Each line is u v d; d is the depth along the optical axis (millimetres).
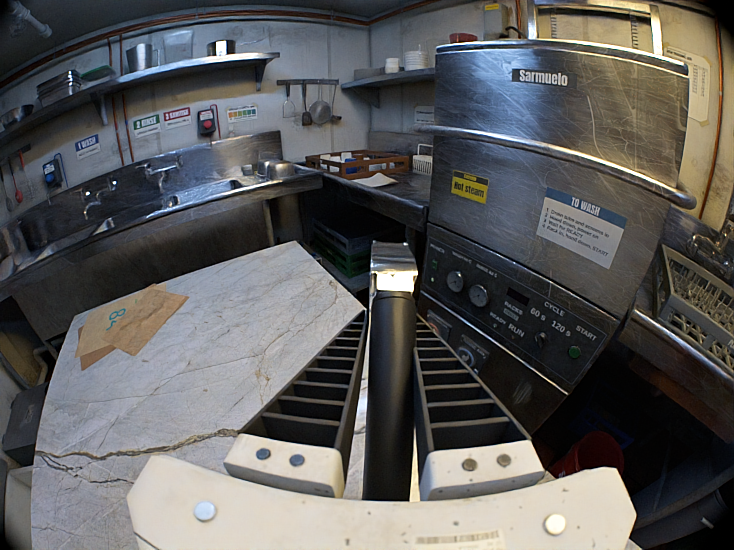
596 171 342
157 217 889
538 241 551
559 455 818
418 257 1913
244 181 1389
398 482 88
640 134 262
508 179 567
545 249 540
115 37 695
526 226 568
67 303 733
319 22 1341
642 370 399
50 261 624
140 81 895
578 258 470
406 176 1498
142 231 877
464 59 516
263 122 1535
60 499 155
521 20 743
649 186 252
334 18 1291
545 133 441
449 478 53
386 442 97
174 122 1205
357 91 1683
